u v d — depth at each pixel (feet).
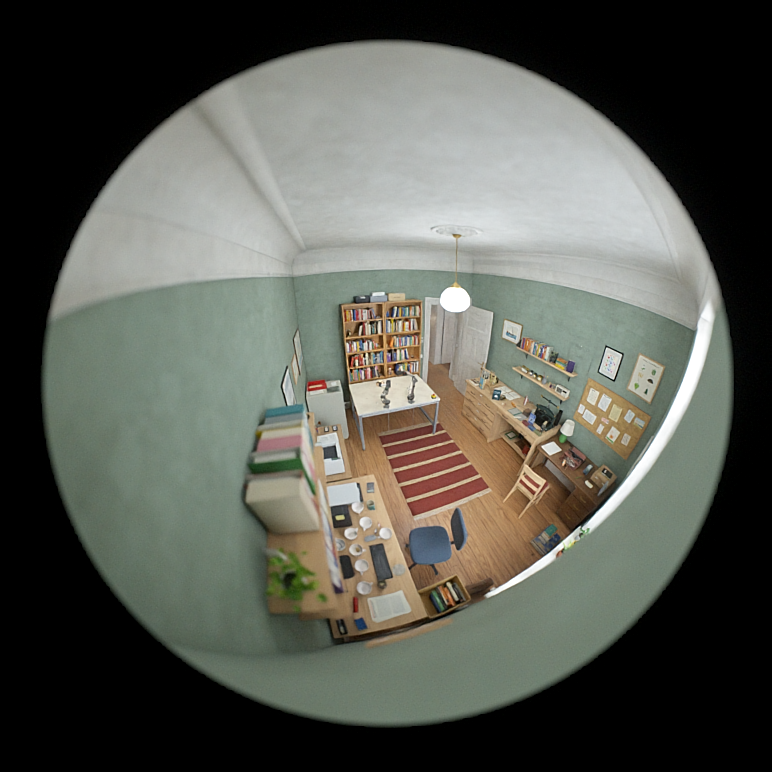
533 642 0.196
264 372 4.898
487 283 13.355
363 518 6.354
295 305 12.163
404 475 11.014
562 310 8.405
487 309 14.033
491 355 14.610
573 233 3.525
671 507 0.189
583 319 7.361
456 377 18.783
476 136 1.194
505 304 12.258
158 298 1.248
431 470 11.229
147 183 0.549
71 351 0.349
